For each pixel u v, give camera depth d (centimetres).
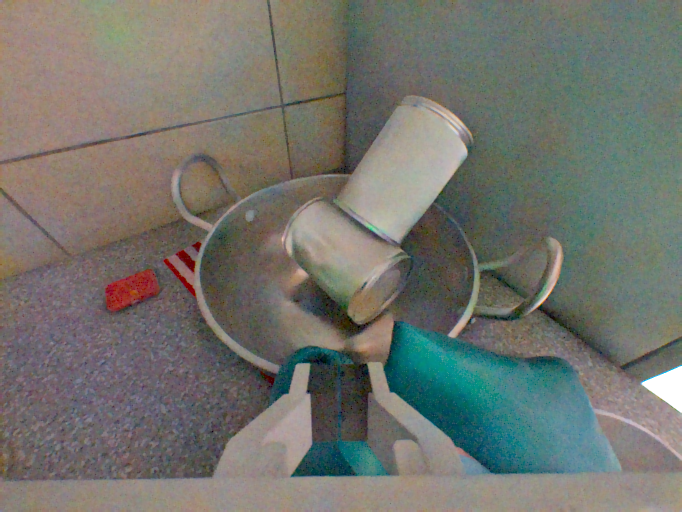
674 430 22.0
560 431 13.0
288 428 7.1
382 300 26.9
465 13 24.8
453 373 13.6
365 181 23.2
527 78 23.0
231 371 24.8
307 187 32.1
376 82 36.9
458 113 29.2
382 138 23.4
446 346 14.1
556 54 20.9
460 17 25.3
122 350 26.1
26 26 22.9
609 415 17.2
